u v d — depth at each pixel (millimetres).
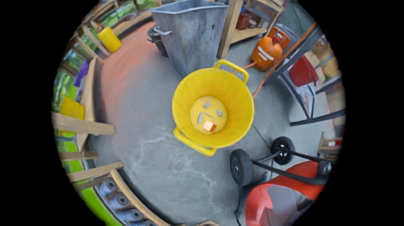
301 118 527
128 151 480
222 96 513
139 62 671
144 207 279
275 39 325
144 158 474
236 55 674
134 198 288
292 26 567
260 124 525
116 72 660
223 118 534
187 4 251
